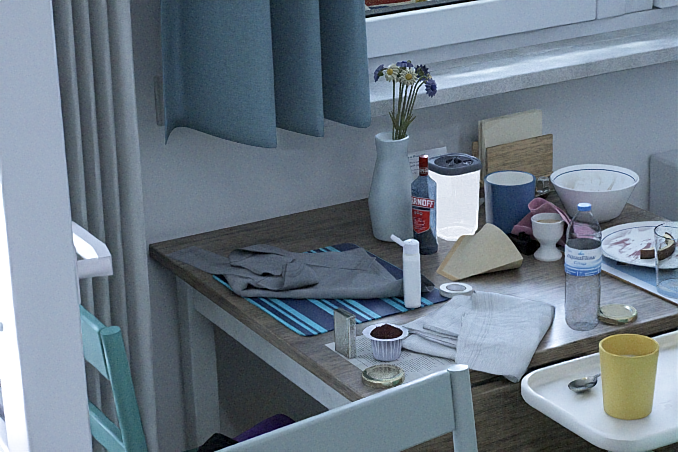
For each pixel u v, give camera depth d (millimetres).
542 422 2357
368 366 2324
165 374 2905
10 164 1737
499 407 2312
